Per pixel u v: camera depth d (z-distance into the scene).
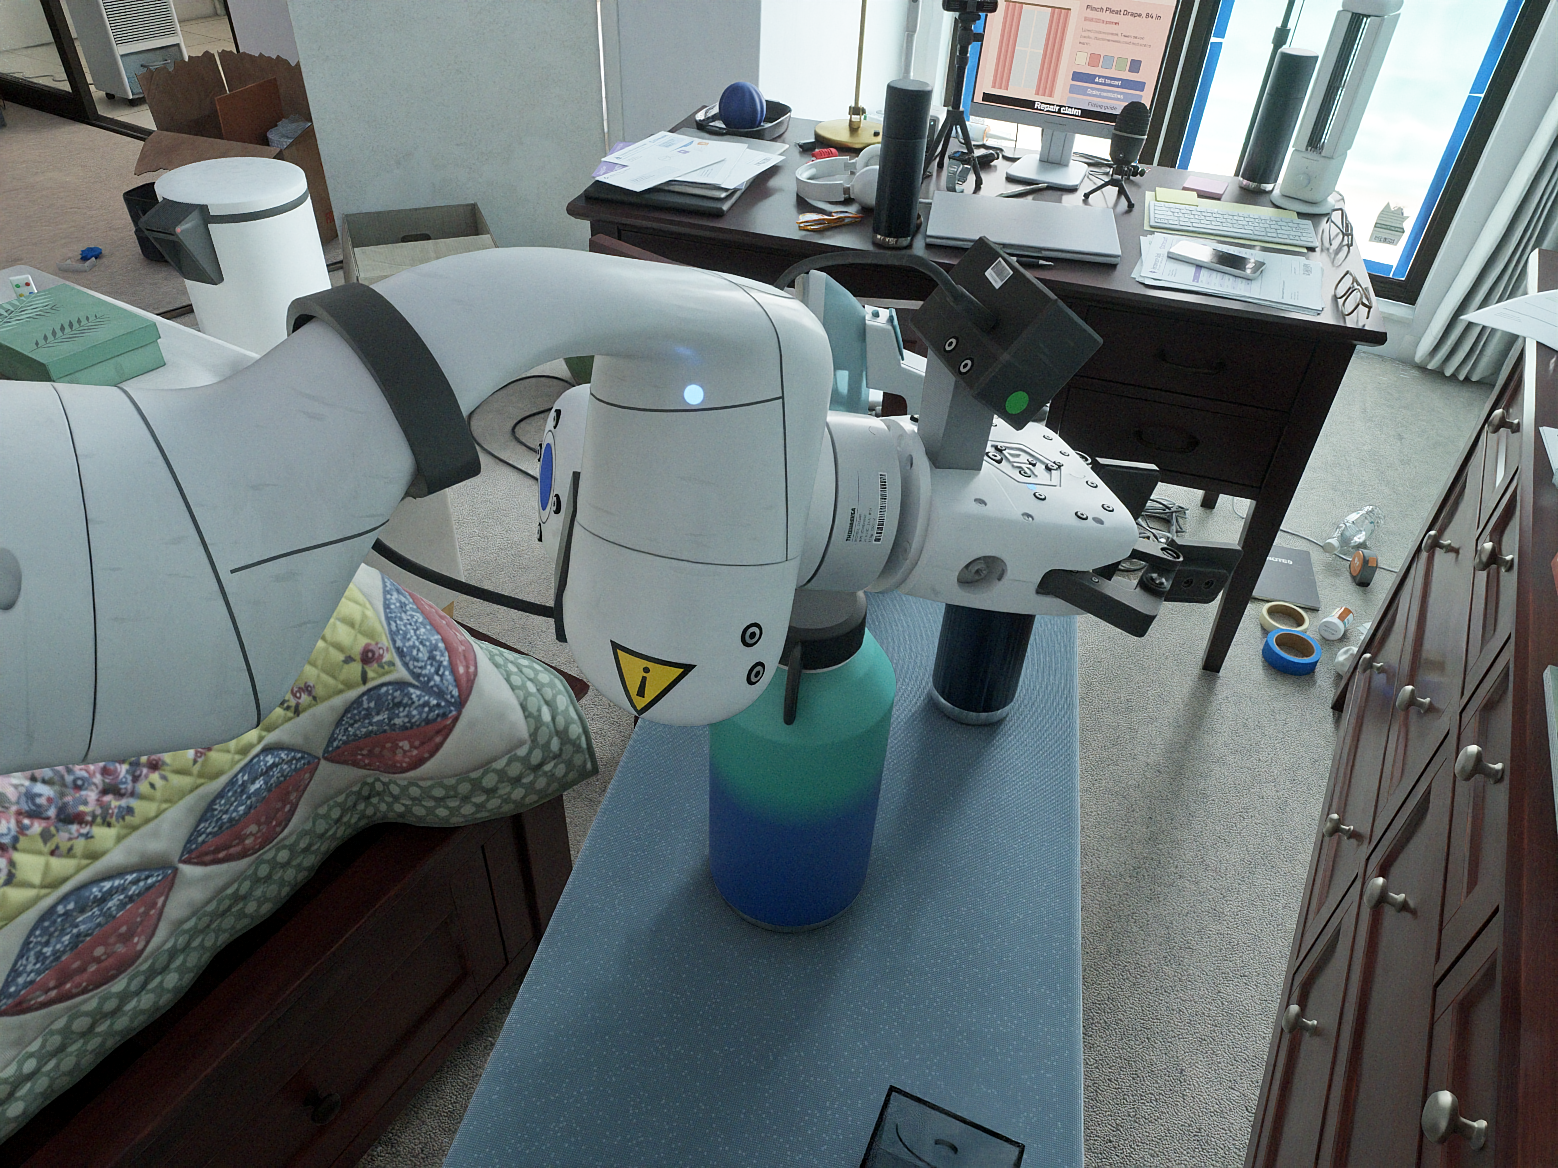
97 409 0.218
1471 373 3.110
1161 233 1.898
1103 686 2.063
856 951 0.729
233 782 0.960
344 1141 1.226
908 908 0.758
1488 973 0.779
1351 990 1.118
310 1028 1.095
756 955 0.723
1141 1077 1.460
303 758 1.037
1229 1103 1.437
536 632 2.110
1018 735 0.894
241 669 0.226
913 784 0.847
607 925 0.736
